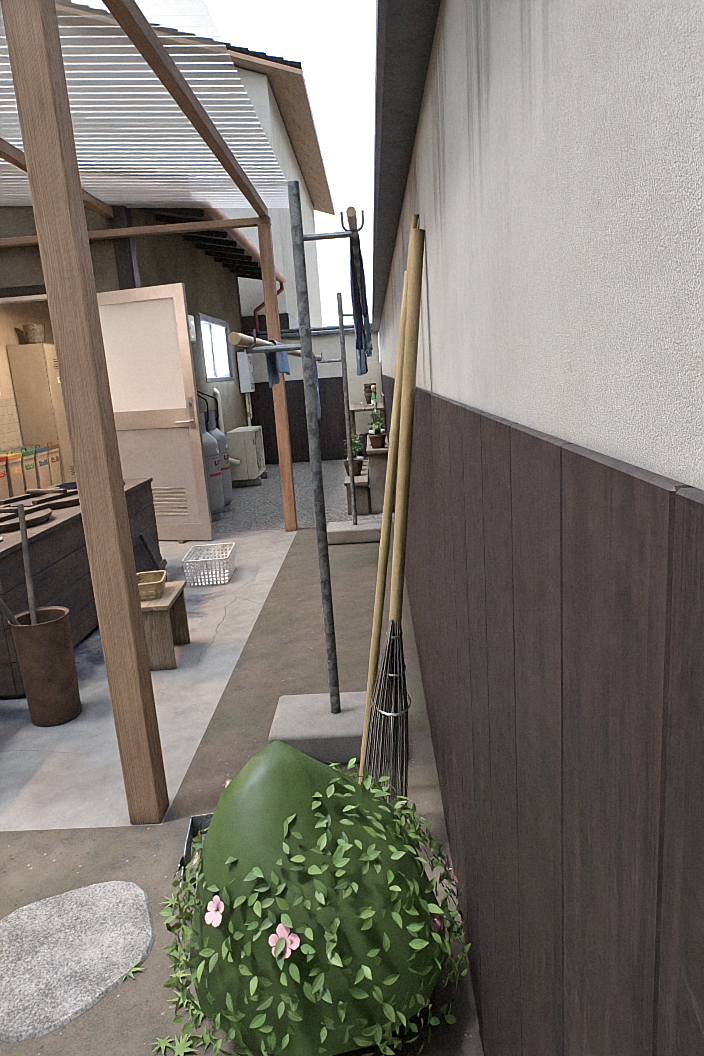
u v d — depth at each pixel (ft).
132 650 6.128
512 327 2.131
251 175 14.260
